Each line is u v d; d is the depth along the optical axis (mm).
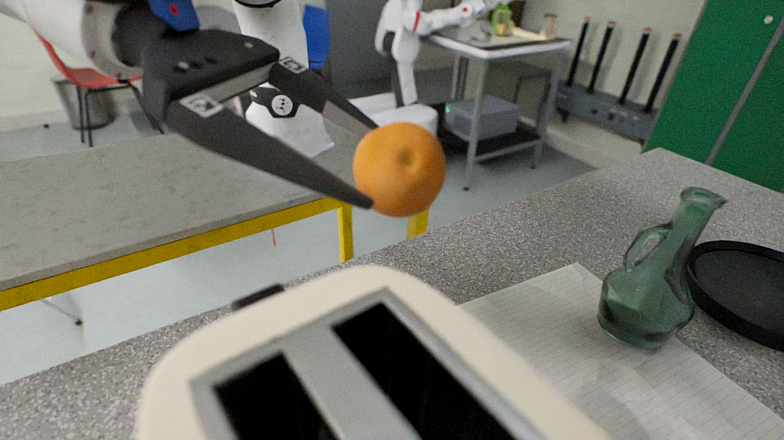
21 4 281
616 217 638
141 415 163
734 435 360
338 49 3888
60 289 582
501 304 481
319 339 193
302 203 731
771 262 532
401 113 2479
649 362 420
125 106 3349
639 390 394
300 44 736
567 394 388
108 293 1740
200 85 278
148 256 628
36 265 559
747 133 1723
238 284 1806
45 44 2273
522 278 519
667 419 371
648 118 2271
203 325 444
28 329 1575
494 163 2829
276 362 190
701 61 1782
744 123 1721
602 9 2496
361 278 229
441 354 188
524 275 523
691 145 1911
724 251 548
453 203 2397
